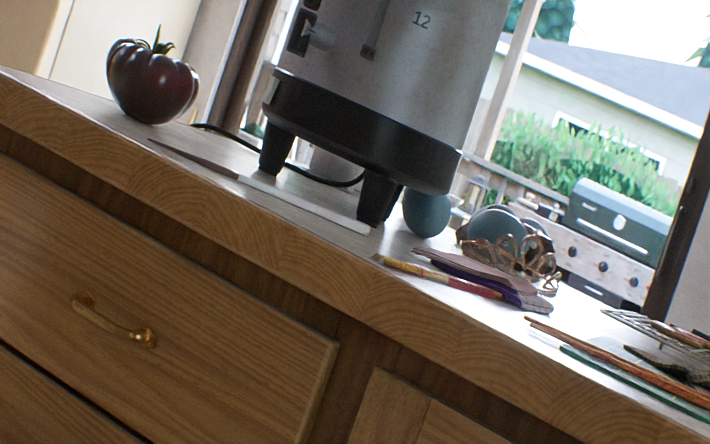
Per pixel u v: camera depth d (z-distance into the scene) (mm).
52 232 1206
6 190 1237
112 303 1167
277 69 1401
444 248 1523
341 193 1650
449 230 1896
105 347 1166
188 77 1357
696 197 3903
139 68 1337
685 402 1033
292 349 1078
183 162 1154
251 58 4733
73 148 1172
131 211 1191
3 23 4168
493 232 1572
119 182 1144
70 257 1193
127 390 1152
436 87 1342
